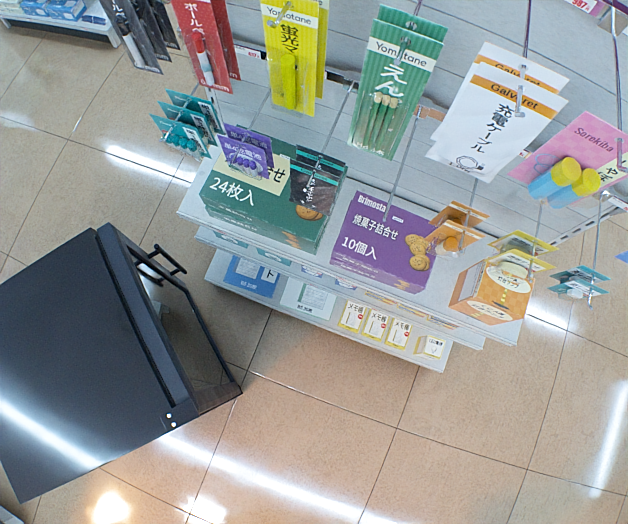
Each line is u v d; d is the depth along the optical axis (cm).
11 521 125.8
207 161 103.3
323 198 67.0
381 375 152.5
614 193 59.6
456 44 51.6
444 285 96.6
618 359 153.4
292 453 145.5
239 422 147.9
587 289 58.5
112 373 80.7
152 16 42.4
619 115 29.9
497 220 92.5
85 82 182.6
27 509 136.4
